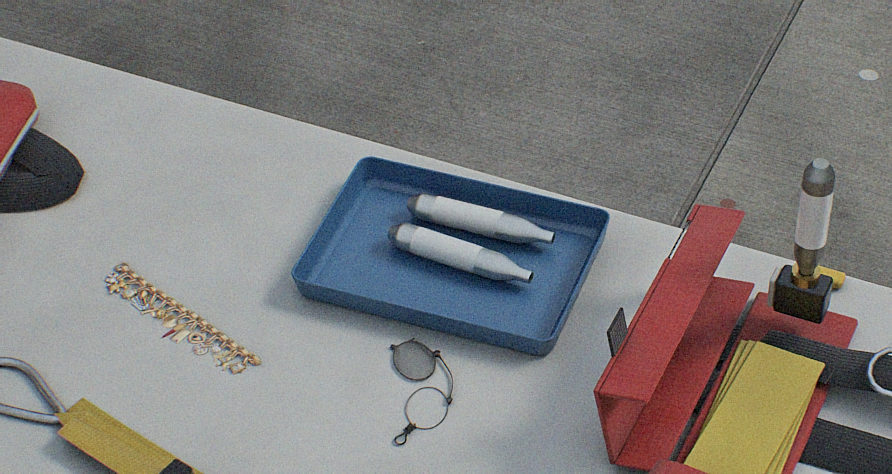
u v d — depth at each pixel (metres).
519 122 2.974
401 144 2.937
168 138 1.862
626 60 3.080
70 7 3.170
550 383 1.649
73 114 1.886
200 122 1.878
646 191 2.869
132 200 1.801
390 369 1.658
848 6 3.184
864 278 2.748
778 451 1.574
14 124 1.825
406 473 1.579
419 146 2.934
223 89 3.024
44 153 1.828
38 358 1.662
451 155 2.920
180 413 1.621
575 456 1.594
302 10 3.164
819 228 1.575
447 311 1.703
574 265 1.744
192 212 1.790
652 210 2.841
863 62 3.083
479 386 1.646
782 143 2.946
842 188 2.878
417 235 1.732
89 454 1.588
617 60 3.080
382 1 3.182
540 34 3.124
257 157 1.843
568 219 1.774
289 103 3.001
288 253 1.754
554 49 3.097
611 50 3.097
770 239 2.801
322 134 1.867
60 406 1.613
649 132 2.960
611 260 1.751
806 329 1.679
